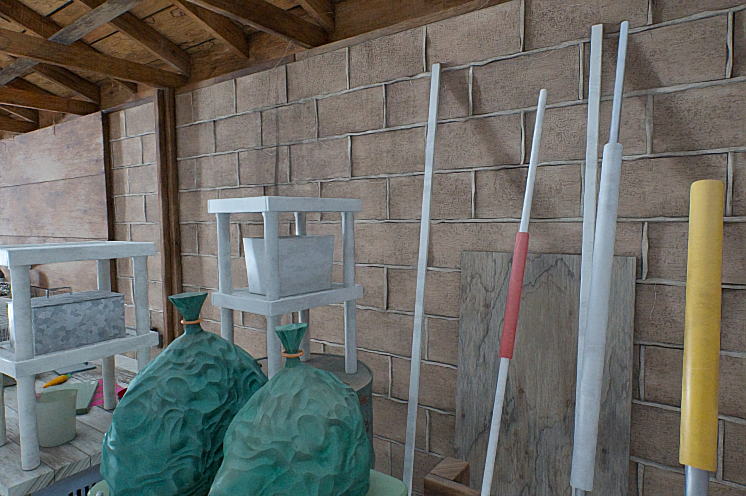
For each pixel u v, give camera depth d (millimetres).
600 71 1548
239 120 2654
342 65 2206
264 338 2646
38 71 3416
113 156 3489
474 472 1842
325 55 2262
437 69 1903
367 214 2177
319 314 2391
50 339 1417
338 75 2223
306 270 1582
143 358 1607
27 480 1287
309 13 2266
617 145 783
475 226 1873
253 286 1588
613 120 808
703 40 1416
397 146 2062
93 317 1518
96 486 1029
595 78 1555
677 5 1447
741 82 1370
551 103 1679
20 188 4418
